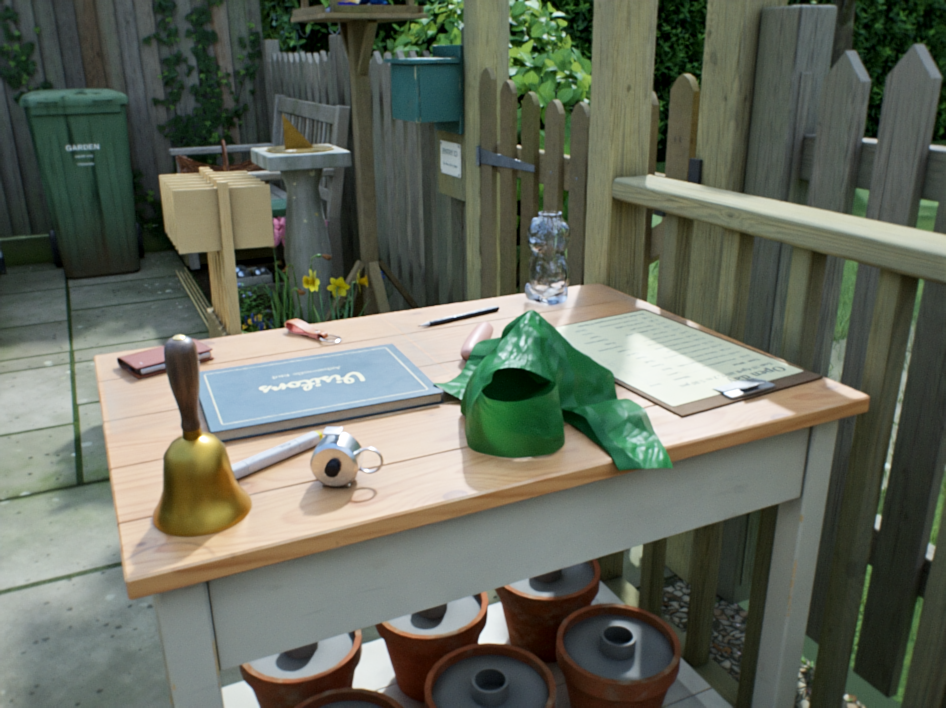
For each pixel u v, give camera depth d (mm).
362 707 1075
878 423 987
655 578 1483
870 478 1013
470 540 804
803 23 1355
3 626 1706
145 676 1565
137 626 1702
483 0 2271
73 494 2215
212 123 4812
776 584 1063
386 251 3437
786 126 1410
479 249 2506
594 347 1112
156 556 668
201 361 1082
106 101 4062
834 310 1418
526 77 3385
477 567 818
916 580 1348
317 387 963
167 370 677
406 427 892
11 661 1607
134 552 674
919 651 981
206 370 1057
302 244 2896
